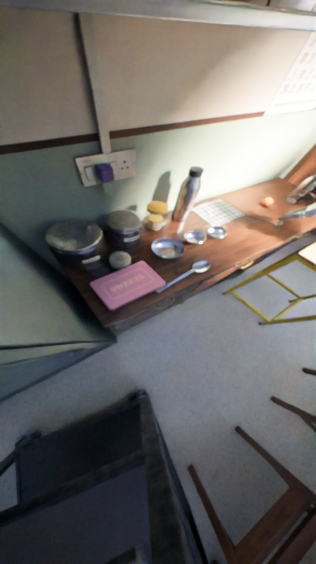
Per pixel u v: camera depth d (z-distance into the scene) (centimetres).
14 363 16.7
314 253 80.0
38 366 26.4
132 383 111.9
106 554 40.3
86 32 27.0
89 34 27.3
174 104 42.9
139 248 67.5
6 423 97.9
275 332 135.9
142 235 71.2
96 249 50.9
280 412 108.9
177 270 63.2
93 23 26.6
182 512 44.0
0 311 19.9
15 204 46.4
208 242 71.6
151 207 61.8
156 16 16.4
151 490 37.8
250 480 92.3
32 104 31.8
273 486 91.7
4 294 23.3
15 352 17.8
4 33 24.5
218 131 56.1
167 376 115.2
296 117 67.3
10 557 39.3
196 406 107.7
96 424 86.3
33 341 21.9
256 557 54.2
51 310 36.2
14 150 36.3
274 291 155.8
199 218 79.2
